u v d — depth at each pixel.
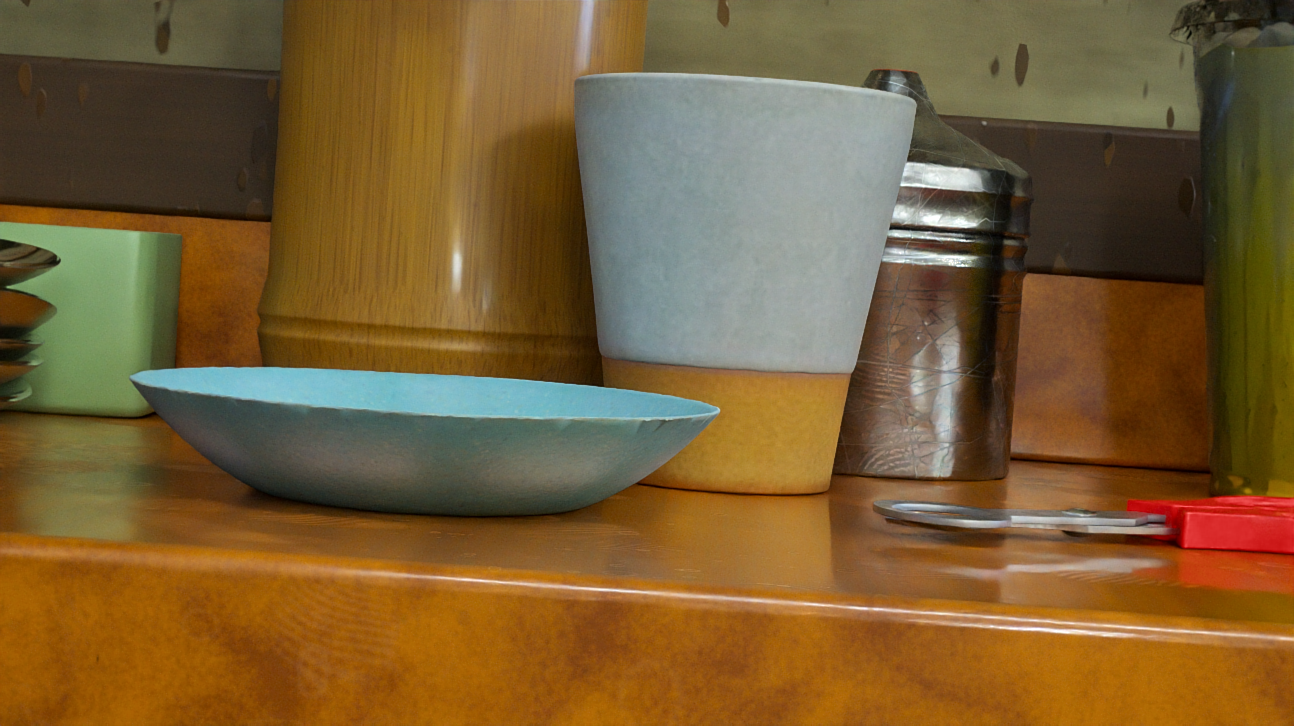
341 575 0.373
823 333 0.527
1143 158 0.685
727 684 0.371
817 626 0.370
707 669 0.371
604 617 0.371
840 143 0.516
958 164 0.596
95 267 0.619
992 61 0.704
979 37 0.704
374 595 0.373
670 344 0.524
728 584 0.374
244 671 0.374
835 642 0.370
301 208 0.594
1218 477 0.603
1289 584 0.425
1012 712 0.370
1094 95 0.703
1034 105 0.704
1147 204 0.685
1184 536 0.473
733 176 0.512
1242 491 0.592
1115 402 0.690
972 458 0.604
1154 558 0.453
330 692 0.373
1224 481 0.599
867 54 0.705
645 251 0.523
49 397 0.620
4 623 0.375
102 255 0.619
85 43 0.713
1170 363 0.689
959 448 0.602
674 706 0.372
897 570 0.407
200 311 0.698
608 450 0.436
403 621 0.373
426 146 0.578
